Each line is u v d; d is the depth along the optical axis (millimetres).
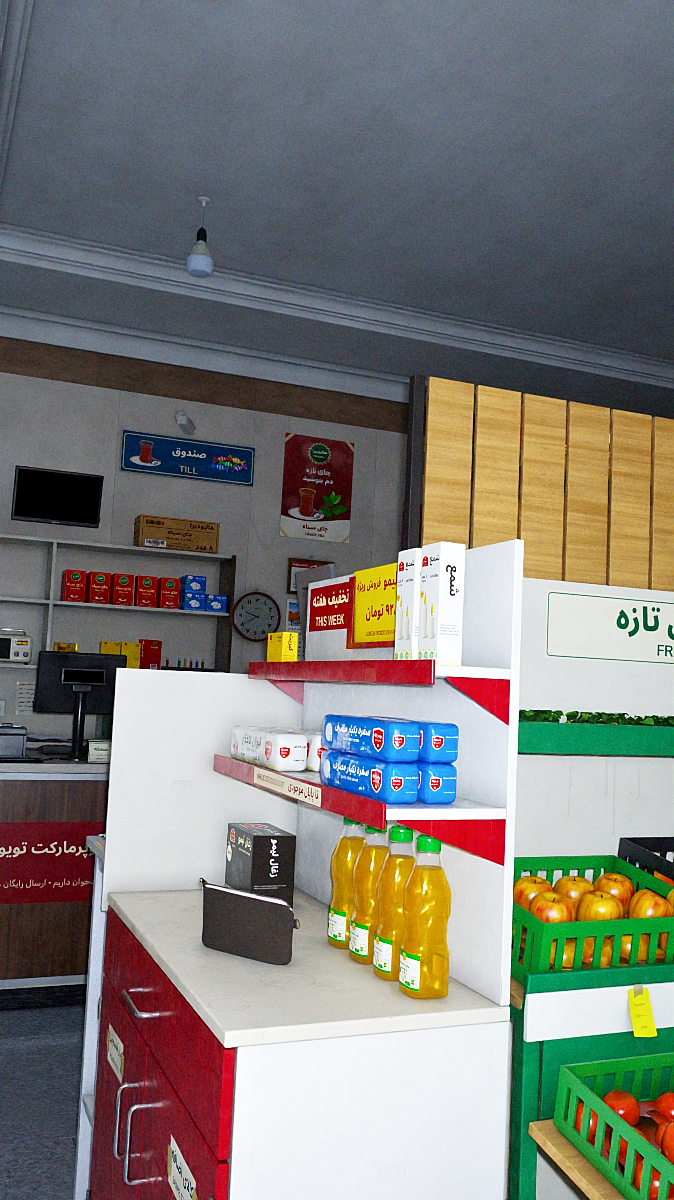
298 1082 1382
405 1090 1442
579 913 1622
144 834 2217
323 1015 1429
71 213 4763
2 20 3236
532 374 6388
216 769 2257
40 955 3818
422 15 3251
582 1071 1490
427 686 1799
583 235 4745
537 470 2159
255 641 6064
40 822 3845
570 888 1673
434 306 5706
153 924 1912
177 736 2257
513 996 1560
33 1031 3590
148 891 2205
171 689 2258
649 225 4615
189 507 5996
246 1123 1352
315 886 2214
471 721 1648
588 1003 1563
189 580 5743
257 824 2250
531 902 1602
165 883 2228
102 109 3876
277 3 3226
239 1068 1352
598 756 2113
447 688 1730
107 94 3775
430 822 1483
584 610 2120
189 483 6005
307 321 5640
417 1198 1439
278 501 6212
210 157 4195
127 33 3411
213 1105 1372
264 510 6174
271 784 1906
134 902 2091
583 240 4797
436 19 3268
